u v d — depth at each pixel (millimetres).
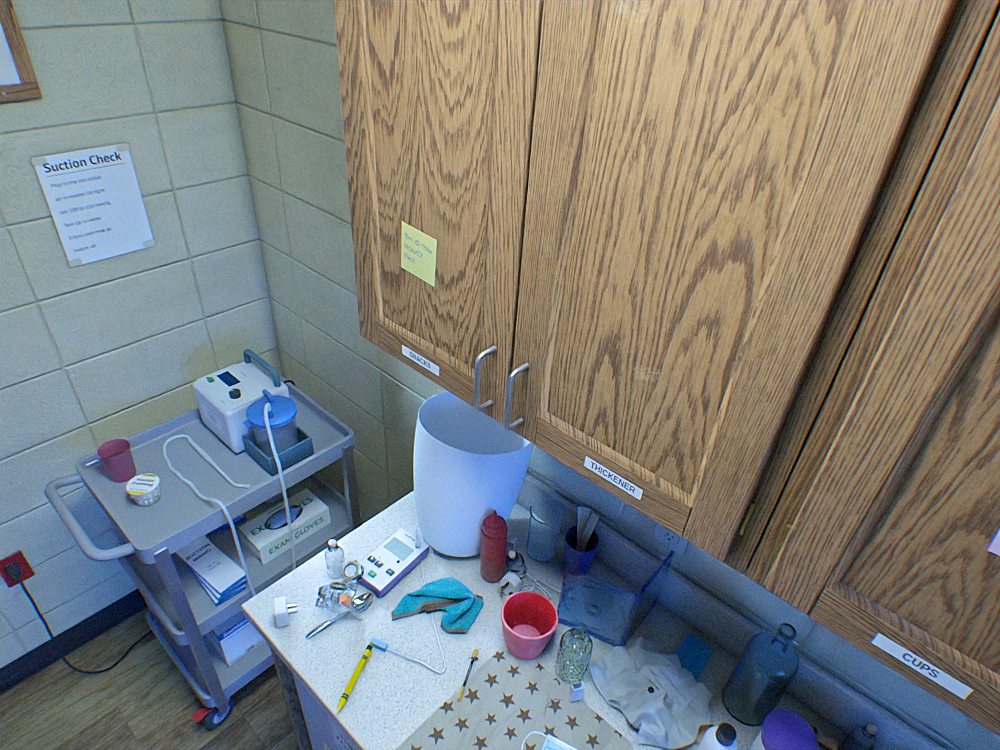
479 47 700
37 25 1338
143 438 1730
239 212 1877
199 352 1981
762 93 522
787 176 535
